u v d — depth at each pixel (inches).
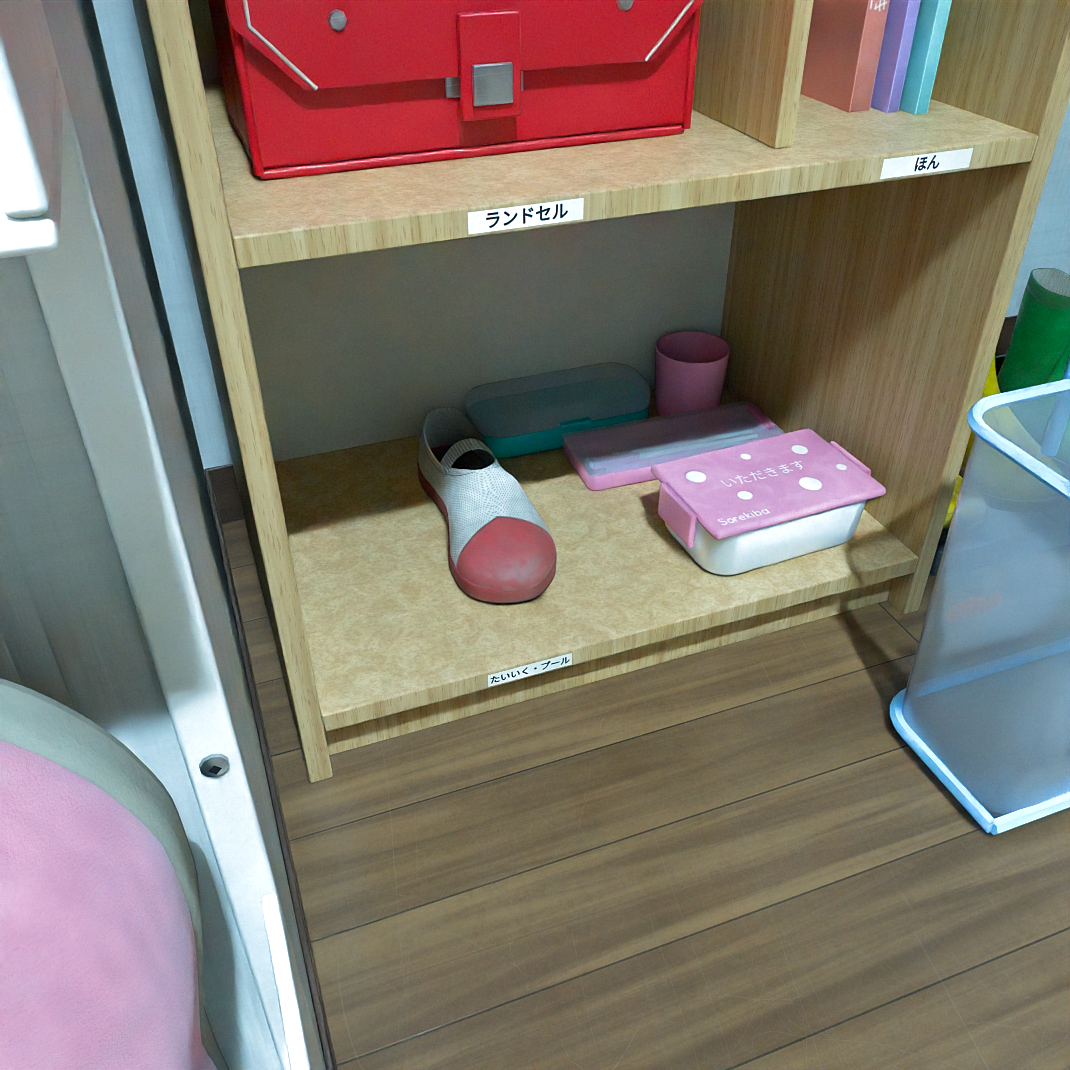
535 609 28.58
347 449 35.73
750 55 22.32
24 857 6.66
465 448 30.75
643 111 22.58
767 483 30.01
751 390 37.66
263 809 16.30
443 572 29.98
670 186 20.47
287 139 20.22
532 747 27.48
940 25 23.49
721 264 37.18
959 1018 21.31
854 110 24.84
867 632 31.22
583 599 28.93
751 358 37.17
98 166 10.35
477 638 27.60
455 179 20.59
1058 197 41.82
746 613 29.01
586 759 27.13
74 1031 7.11
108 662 9.50
